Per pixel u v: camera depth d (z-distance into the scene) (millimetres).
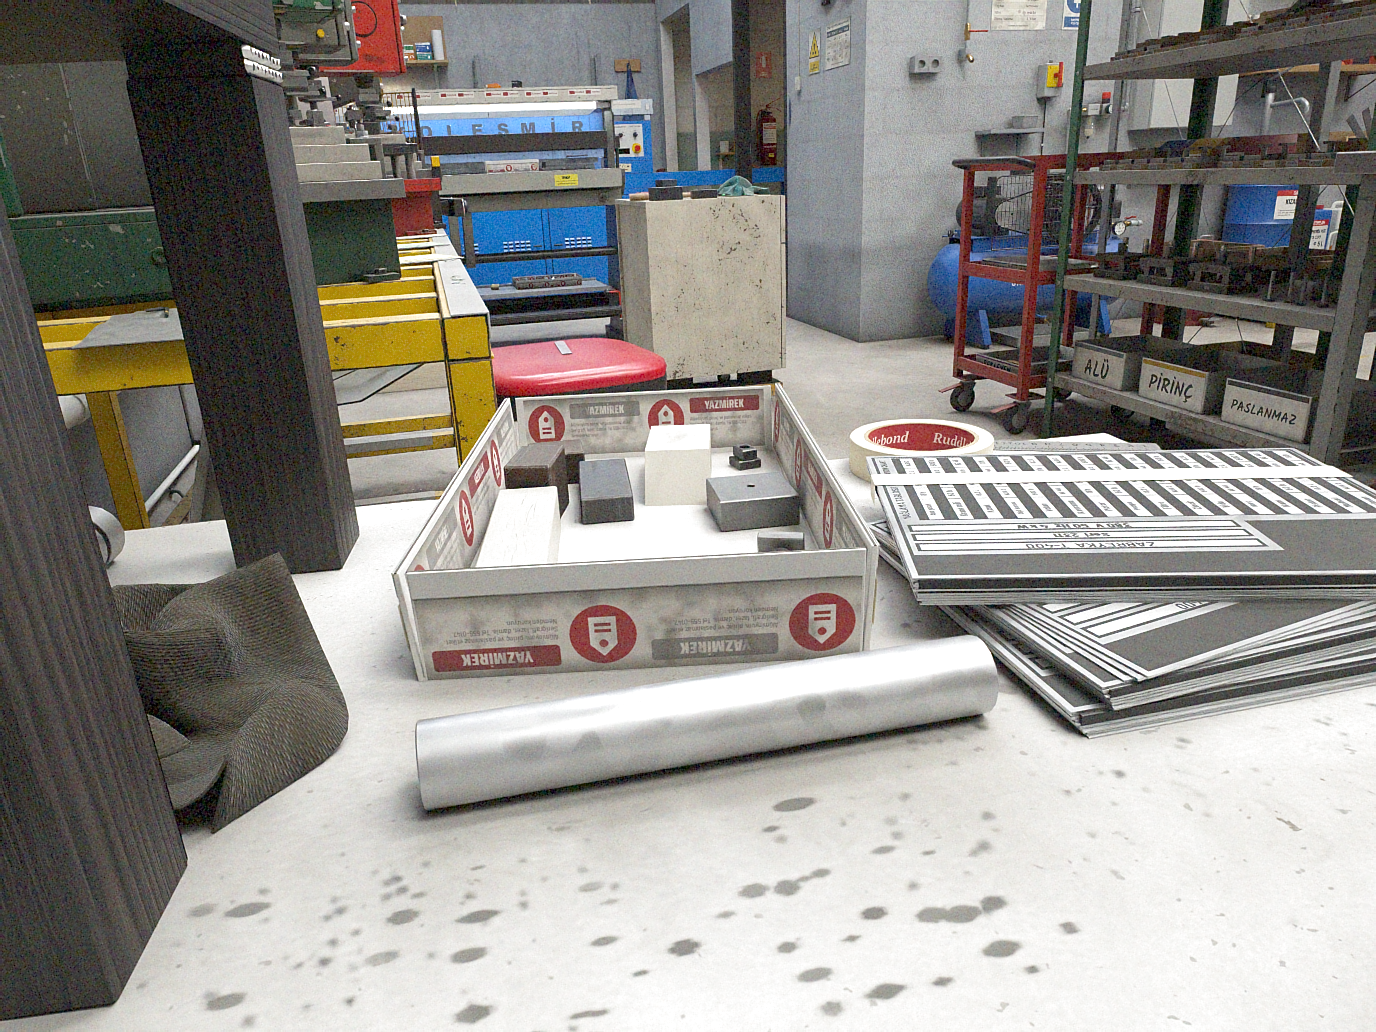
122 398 2684
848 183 4724
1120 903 280
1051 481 546
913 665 361
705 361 3512
